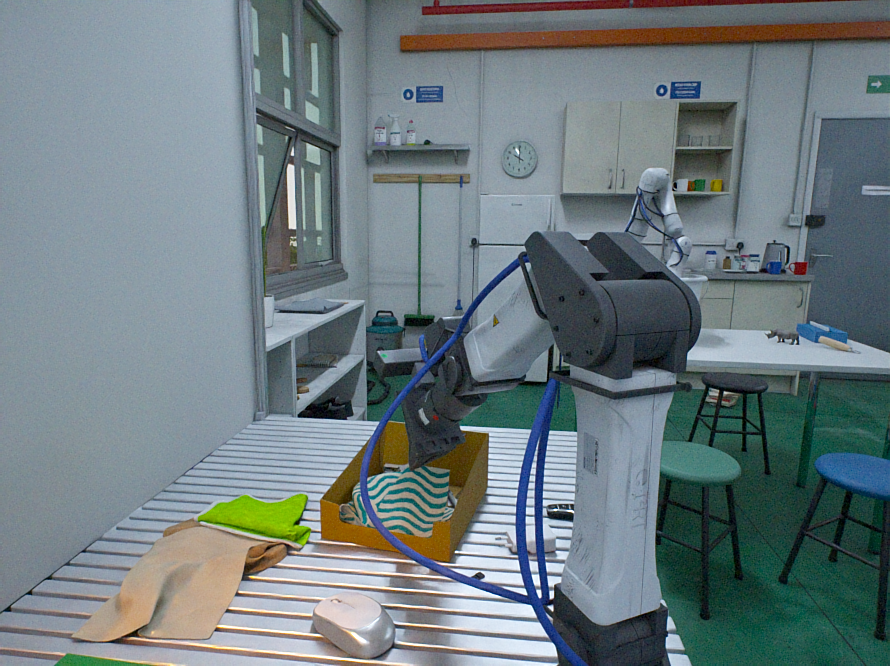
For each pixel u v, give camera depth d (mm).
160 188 933
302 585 725
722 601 1836
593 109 4223
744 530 2274
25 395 682
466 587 715
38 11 682
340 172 4221
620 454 407
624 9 4370
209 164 1083
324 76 4115
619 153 4253
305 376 2918
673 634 647
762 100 4357
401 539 784
